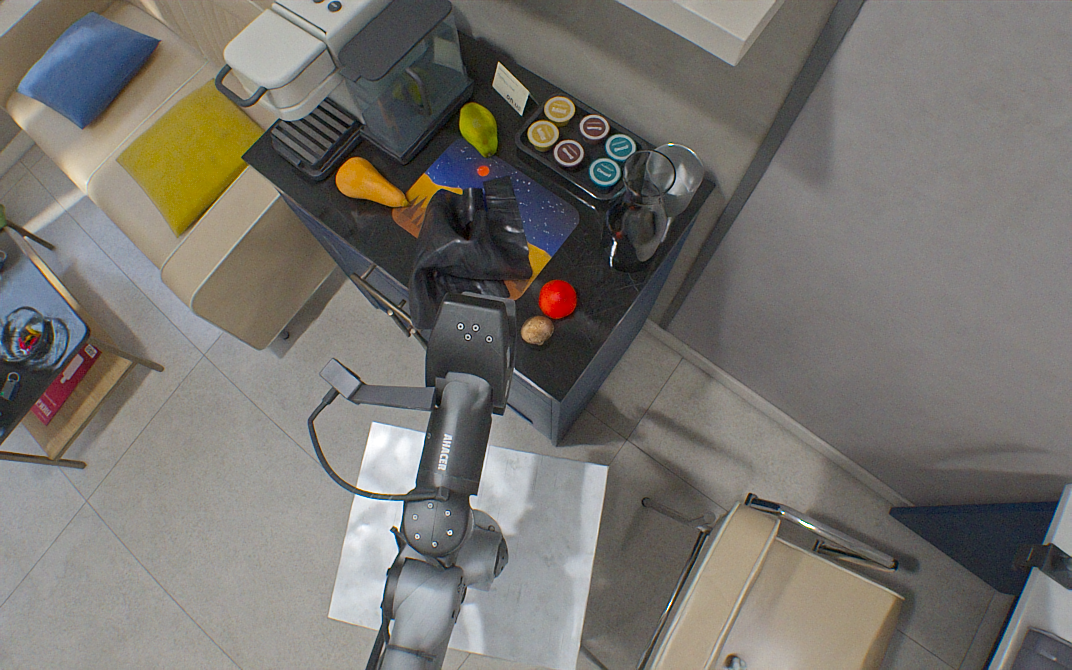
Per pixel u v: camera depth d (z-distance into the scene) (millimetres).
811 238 992
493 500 889
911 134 689
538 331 906
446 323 604
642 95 985
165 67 1729
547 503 886
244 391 1815
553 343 936
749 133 890
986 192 673
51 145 1638
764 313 1311
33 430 1602
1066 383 818
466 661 1555
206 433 1770
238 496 1707
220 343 1868
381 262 984
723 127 919
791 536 1655
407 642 526
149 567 1630
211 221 1361
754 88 809
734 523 912
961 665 1508
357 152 1055
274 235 1441
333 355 1853
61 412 1622
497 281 966
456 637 822
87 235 2008
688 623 856
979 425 1071
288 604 1603
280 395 1811
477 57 1122
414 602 549
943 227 767
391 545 866
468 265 906
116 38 1648
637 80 961
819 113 766
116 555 1639
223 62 1649
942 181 710
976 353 918
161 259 1507
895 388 1183
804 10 655
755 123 864
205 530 1671
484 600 840
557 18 958
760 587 1196
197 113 1519
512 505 886
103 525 1669
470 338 603
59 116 1665
